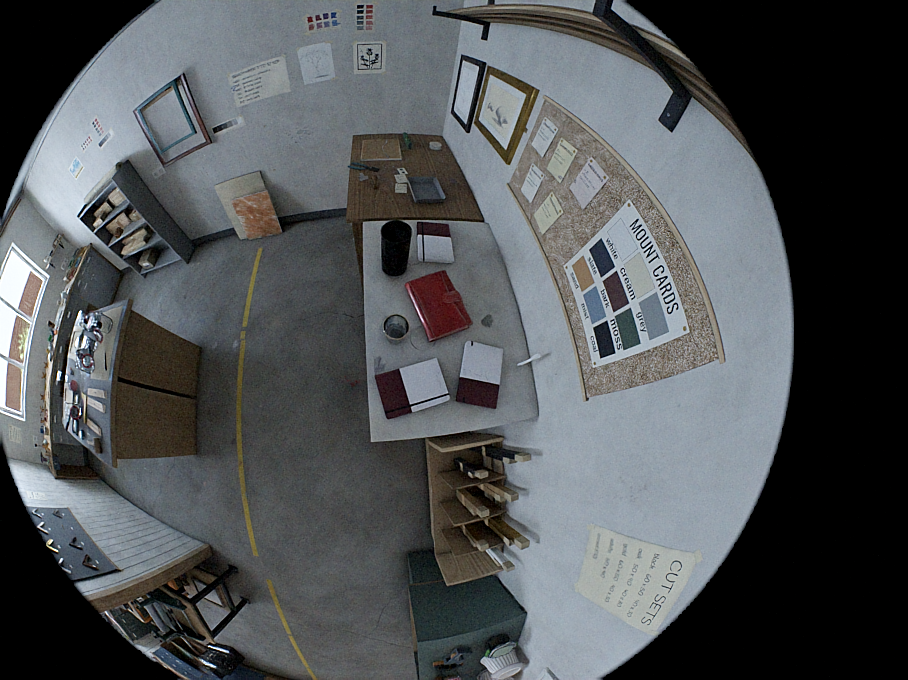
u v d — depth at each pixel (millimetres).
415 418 711
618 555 193
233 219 1833
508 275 906
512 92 492
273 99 935
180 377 1359
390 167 1168
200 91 629
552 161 473
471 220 1042
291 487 1352
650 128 125
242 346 1692
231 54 476
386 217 1015
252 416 1512
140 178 980
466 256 925
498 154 771
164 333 1217
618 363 373
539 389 725
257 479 1350
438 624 460
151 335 1078
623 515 249
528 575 514
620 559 178
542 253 639
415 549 1212
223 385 1577
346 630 839
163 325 1731
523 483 756
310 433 1497
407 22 514
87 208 645
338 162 1581
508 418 710
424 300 810
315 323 1772
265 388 1590
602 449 396
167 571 467
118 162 653
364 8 399
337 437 1497
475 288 873
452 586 747
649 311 277
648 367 282
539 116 437
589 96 227
